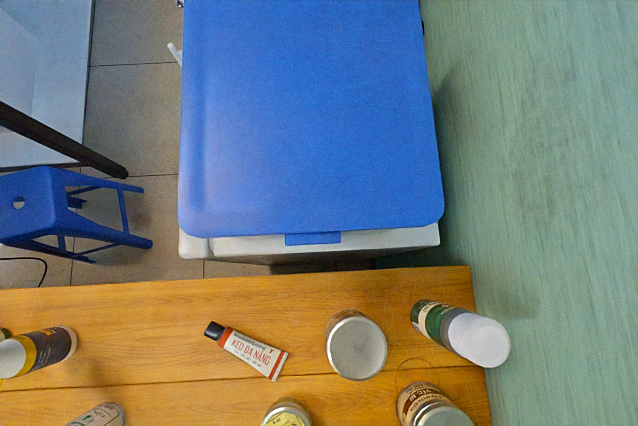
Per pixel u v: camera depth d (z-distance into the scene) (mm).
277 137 320
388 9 347
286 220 301
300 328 446
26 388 433
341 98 328
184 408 428
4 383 434
